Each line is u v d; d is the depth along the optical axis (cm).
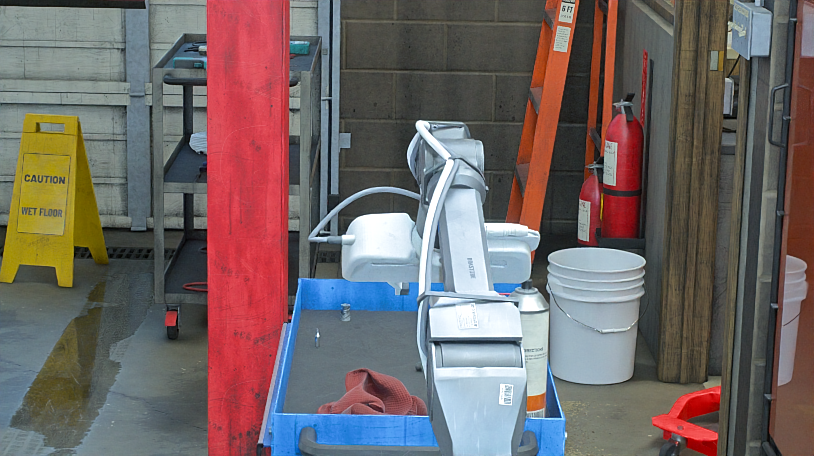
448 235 172.8
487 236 194.3
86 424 529.9
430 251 168.1
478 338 162.9
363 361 307.5
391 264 196.4
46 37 750.9
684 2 553.5
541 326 264.1
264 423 279.0
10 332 618.2
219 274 440.5
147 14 745.9
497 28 755.2
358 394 273.4
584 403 557.6
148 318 638.3
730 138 580.9
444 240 172.8
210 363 445.3
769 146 431.2
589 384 576.3
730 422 468.4
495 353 161.9
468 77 759.6
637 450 518.4
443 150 179.1
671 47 578.4
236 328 443.4
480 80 759.9
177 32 750.9
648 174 624.2
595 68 743.8
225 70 429.7
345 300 337.8
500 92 761.0
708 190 566.3
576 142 765.9
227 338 444.0
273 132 433.0
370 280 198.8
